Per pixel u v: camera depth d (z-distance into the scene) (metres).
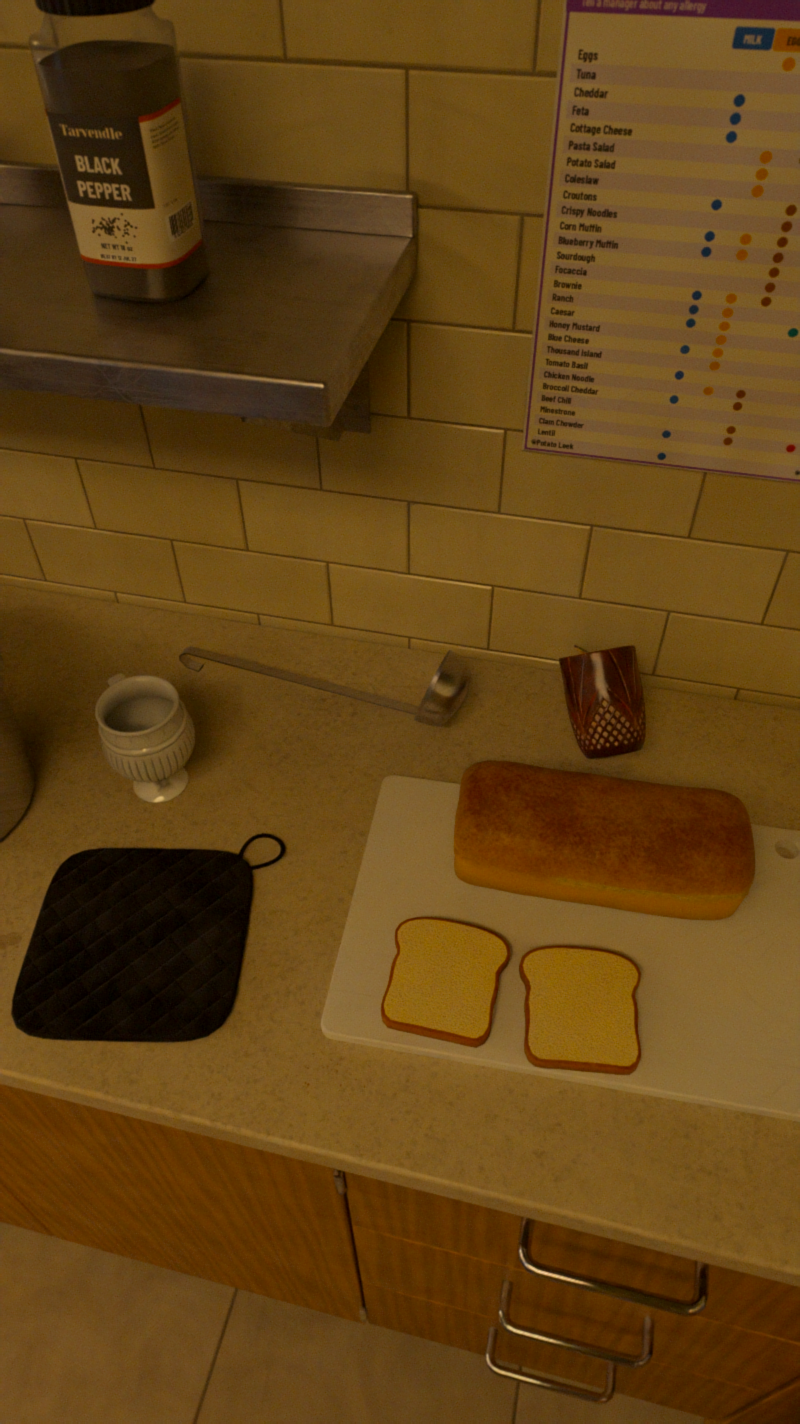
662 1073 0.813
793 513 0.946
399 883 0.946
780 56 0.683
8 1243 1.551
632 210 0.778
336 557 1.127
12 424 1.097
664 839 0.851
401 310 0.890
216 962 0.891
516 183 0.789
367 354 0.738
